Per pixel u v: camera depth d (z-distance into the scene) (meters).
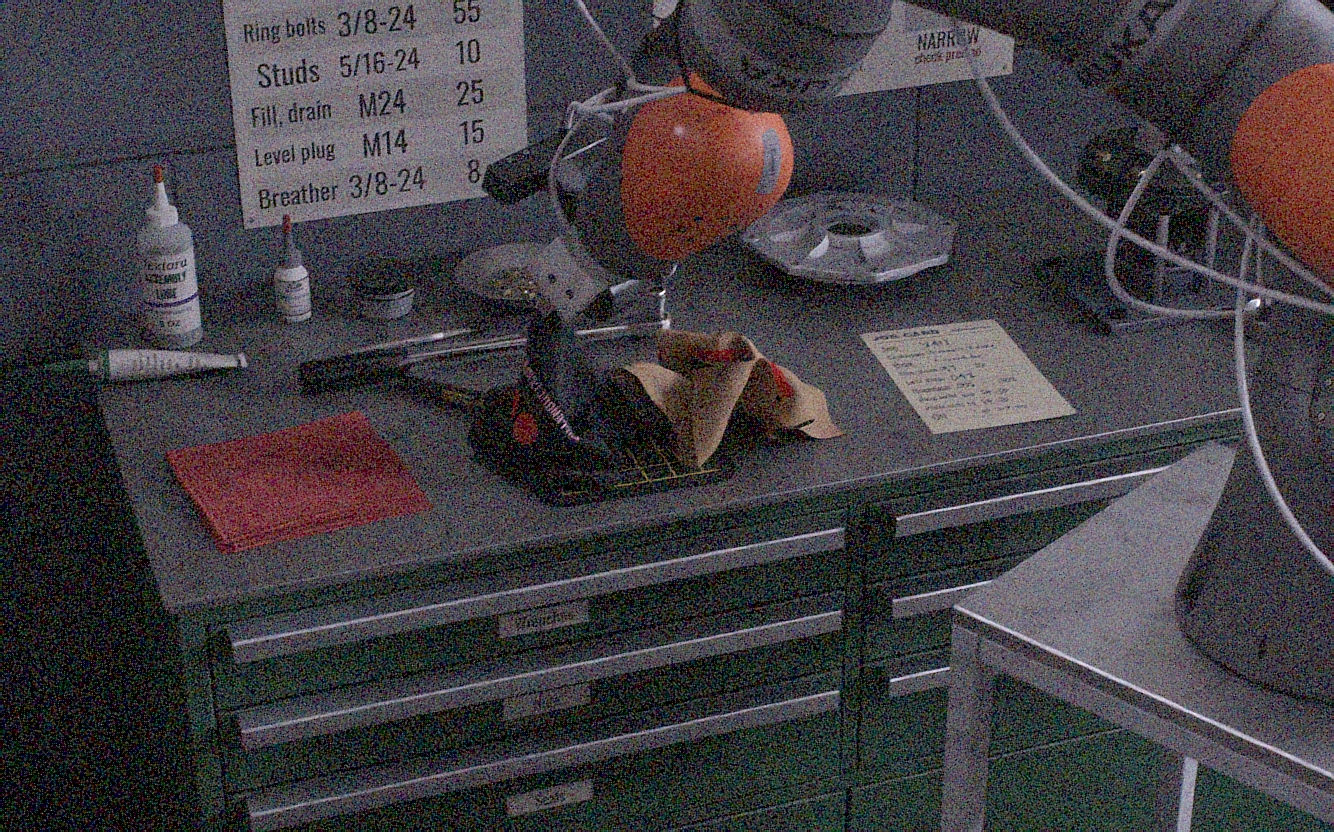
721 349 2.139
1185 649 1.744
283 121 2.351
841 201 2.528
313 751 2.003
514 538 1.970
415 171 2.423
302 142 2.367
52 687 2.542
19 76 2.244
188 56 2.292
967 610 1.793
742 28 1.665
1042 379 2.226
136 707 2.531
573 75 2.439
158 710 2.240
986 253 2.494
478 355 2.248
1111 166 2.317
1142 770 2.350
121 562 2.393
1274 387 1.681
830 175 2.596
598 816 2.139
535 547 1.991
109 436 2.138
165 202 2.248
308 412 2.176
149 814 2.612
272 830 2.024
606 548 2.016
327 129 2.370
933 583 2.140
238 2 2.283
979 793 1.873
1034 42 1.568
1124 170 2.307
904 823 2.271
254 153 2.355
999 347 2.289
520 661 2.029
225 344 2.305
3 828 2.597
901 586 2.135
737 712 2.109
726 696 2.129
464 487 2.048
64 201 2.312
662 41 1.859
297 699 1.975
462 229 2.472
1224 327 2.329
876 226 2.461
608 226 1.901
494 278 2.393
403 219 2.444
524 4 2.387
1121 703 1.717
